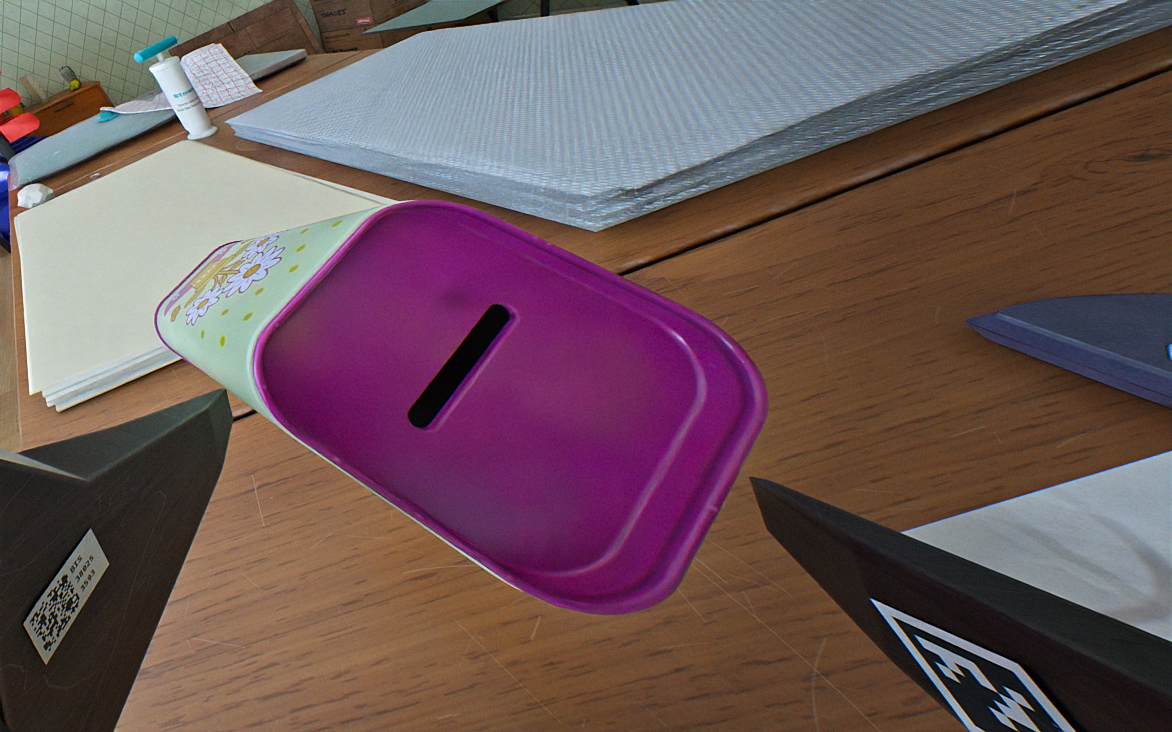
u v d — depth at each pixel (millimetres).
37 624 51
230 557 211
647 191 272
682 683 133
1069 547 126
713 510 55
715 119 276
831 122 258
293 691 164
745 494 160
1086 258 176
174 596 206
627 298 69
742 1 381
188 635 192
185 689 177
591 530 59
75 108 2333
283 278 79
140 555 66
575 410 65
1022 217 196
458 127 397
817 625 132
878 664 123
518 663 149
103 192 708
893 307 188
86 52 2621
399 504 57
